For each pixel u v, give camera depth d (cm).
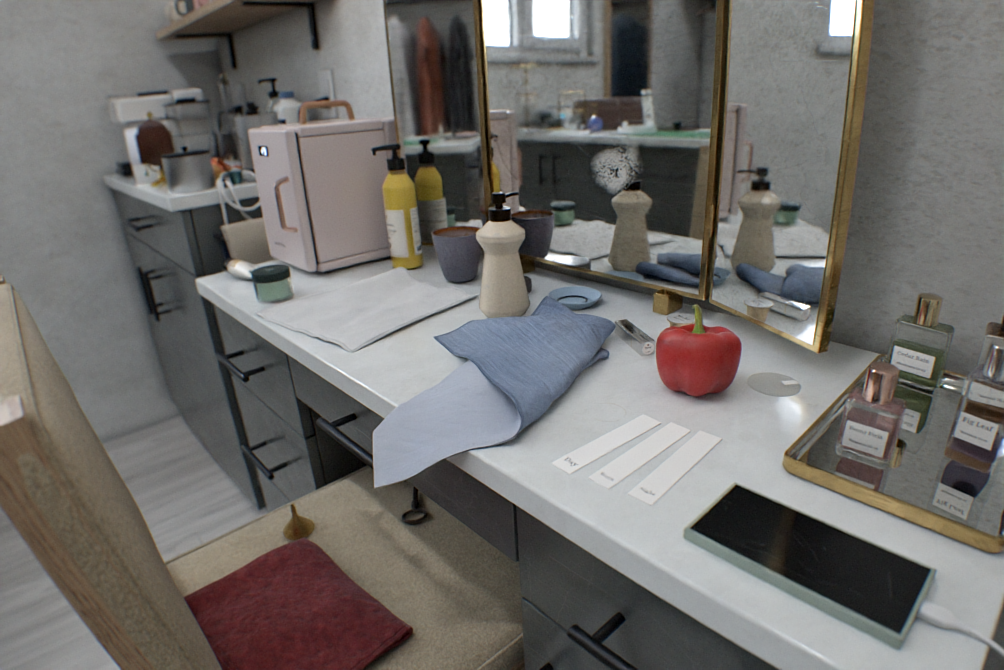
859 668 30.5
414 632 66.4
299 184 98.6
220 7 128.7
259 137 102.9
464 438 54.0
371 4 119.5
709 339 56.5
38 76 154.5
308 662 59.8
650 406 58.6
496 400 59.1
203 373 146.8
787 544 38.8
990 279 57.1
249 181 130.7
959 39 52.5
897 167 60.7
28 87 153.4
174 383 187.5
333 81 139.4
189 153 117.8
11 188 157.4
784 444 51.5
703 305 84.0
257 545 80.1
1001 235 55.2
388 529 83.3
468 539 80.4
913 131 58.4
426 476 65.1
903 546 38.9
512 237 77.6
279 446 105.9
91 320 182.6
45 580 133.3
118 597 34.1
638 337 70.1
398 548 80.0
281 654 60.2
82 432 40.0
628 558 41.1
